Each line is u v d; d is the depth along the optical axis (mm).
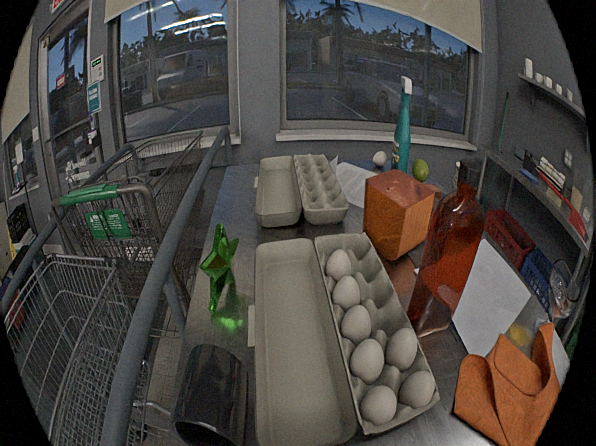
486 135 1757
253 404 245
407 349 236
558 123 770
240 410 186
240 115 1512
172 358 1173
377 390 203
